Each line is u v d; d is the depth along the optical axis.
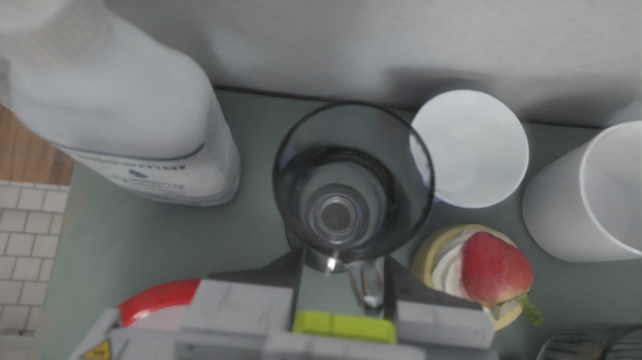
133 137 0.216
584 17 0.270
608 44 0.294
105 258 0.351
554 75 0.334
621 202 0.383
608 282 0.377
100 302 0.345
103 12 0.172
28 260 1.126
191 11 0.293
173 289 0.276
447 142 0.363
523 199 0.382
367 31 0.297
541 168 0.391
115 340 0.181
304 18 0.289
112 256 0.352
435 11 0.273
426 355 0.190
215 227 0.362
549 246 0.364
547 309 0.369
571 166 0.318
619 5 0.259
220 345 0.173
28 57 0.160
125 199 0.362
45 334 0.338
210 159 0.264
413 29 0.292
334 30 0.299
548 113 0.395
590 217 0.298
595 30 0.281
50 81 0.181
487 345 0.195
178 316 0.274
